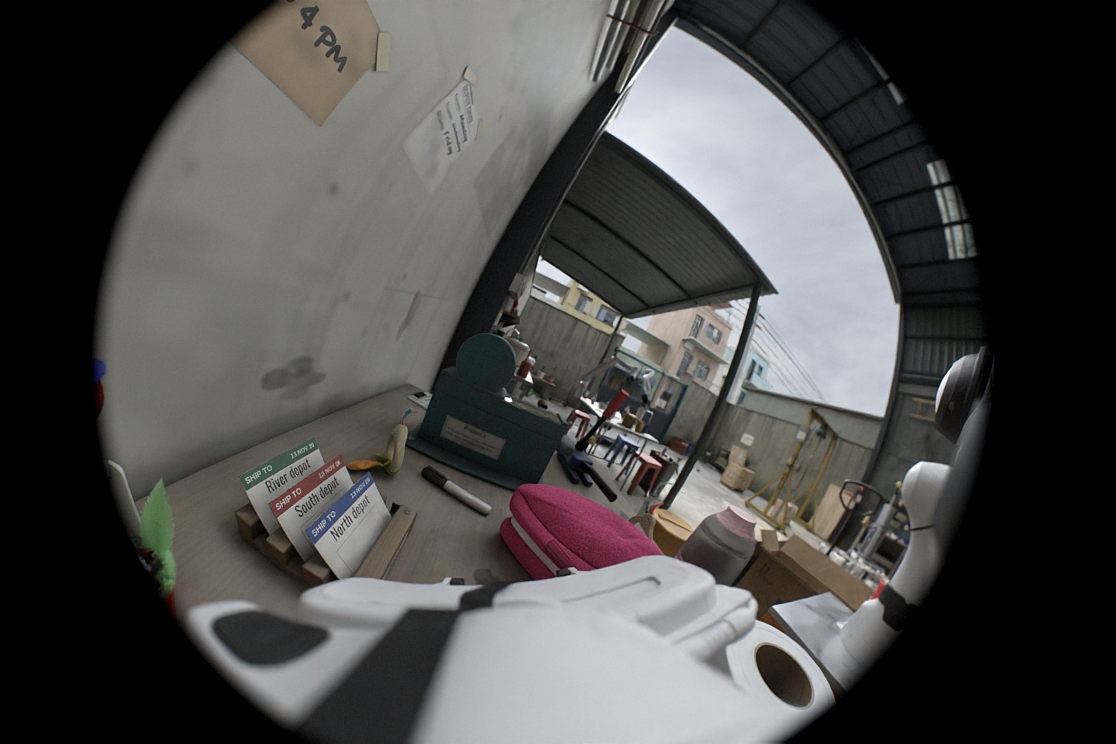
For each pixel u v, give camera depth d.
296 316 0.216
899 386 1.879
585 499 0.297
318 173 0.151
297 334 0.228
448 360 1.026
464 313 1.015
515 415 0.449
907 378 1.697
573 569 0.140
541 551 0.242
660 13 0.429
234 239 0.099
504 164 0.591
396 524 0.198
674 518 1.290
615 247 2.432
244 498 0.118
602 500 0.524
